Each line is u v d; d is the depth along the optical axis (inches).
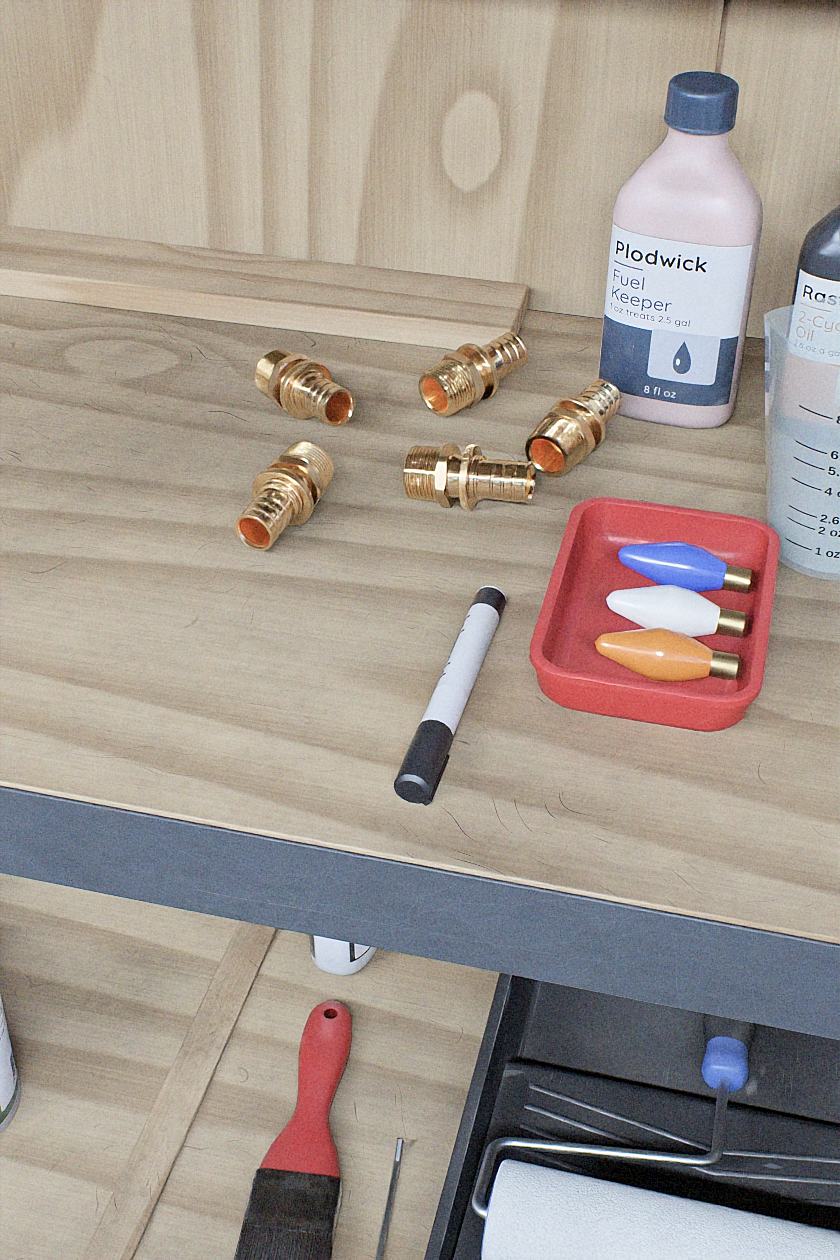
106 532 30.90
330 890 25.06
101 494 31.91
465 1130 36.23
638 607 27.99
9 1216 37.28
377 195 37.95
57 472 32.50
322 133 37.38
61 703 27.04
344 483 32.33
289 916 25.64
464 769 25.92
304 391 33.40
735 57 34.22
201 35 36.71
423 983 42.72
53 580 29.69
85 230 40.33
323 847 24.60
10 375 35.49
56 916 44.35
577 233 37.33
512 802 25.36
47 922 44.18
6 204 40.43
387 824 24.94
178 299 37.42
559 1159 36.85
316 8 35.73
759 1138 37.73
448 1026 41.65
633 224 31.88
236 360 36.14
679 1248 32.45
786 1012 24.24
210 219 39.34
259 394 35.00
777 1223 32.98
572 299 38.31
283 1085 40.17
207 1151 38.69
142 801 25.26
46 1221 37.20
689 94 30.27
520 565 30.25
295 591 29.53
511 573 30.05
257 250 39.52
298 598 29.37
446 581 29.83
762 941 23.50
